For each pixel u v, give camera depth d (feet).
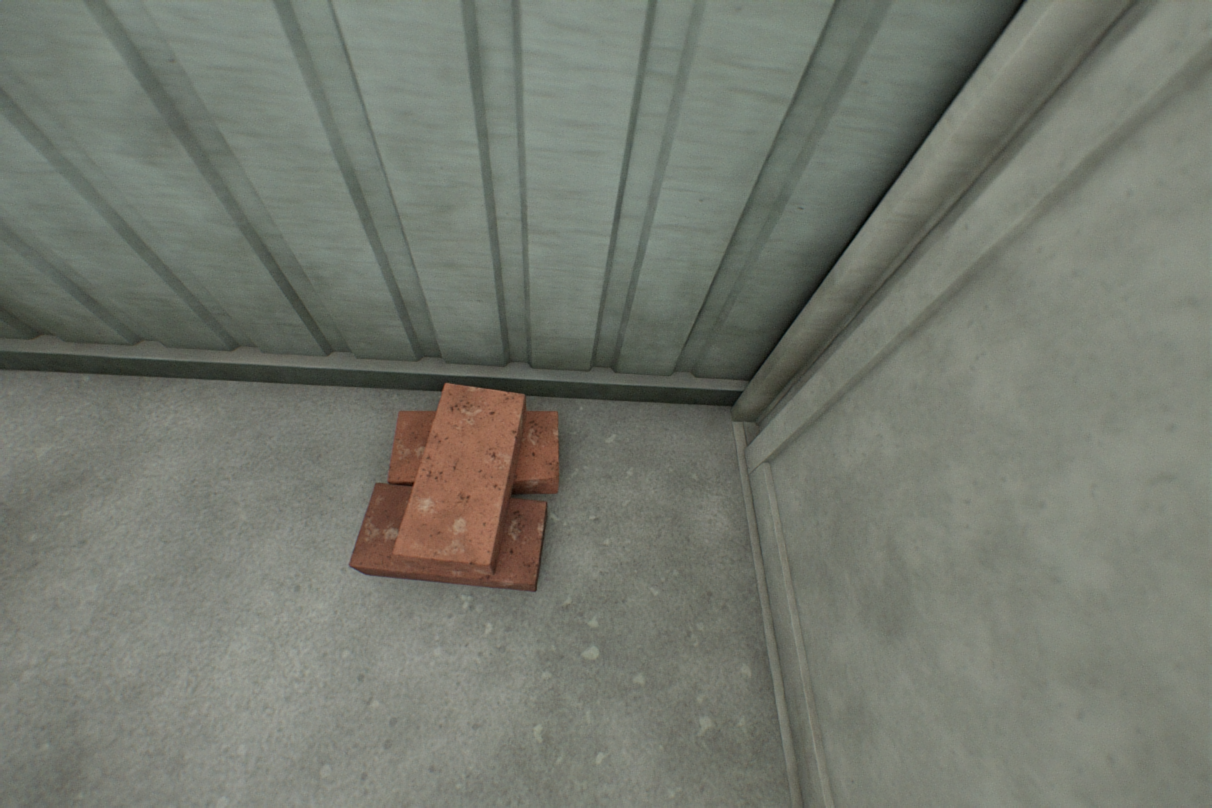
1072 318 0.904
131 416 2.101
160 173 1.367
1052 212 0.951
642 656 1.878
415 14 1.041
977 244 1.081
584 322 1.970
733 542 2.143
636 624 1.932
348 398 2.264
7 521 1.847
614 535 2.096
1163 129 0.780
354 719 1.675
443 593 1.904
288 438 2.136
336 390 2.276
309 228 1.541
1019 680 0.971
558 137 1.284
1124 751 0.792
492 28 1.092
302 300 1.886
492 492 1.721
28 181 1.385
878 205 1.389
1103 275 0.856
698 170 1.373
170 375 2.182
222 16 1.041
